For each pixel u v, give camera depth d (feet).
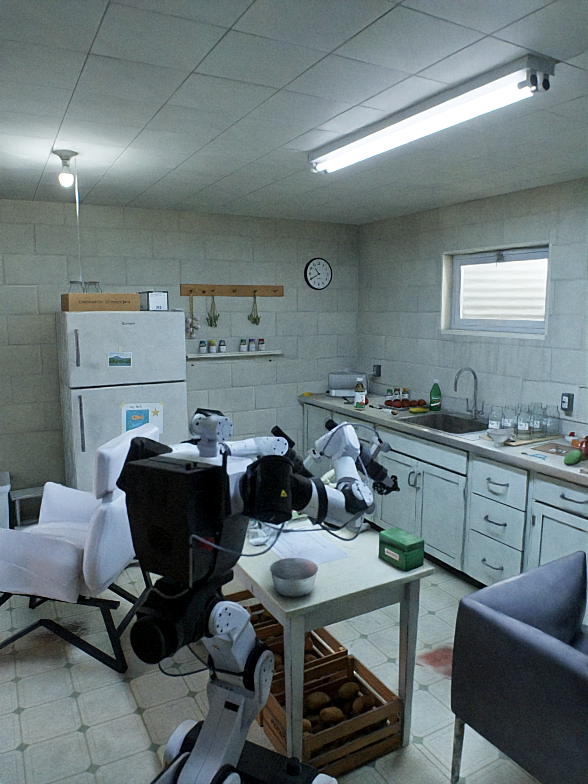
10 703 7.555
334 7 4.302
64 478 13.135
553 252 10.660
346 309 16.352
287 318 15.459
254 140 7.895
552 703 4.935
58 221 12.368
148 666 8.451
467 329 13.202
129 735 7.022
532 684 5.119
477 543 10.371
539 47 4.930
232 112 6.726
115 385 11.262
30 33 4.624
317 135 7.671
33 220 12.120
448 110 6.105
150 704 7.609
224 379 14.791
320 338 16.052
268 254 14.941
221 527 4.538
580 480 8.261
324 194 11.779
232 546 4.752
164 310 11.785
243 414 15.183
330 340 16.224
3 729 7.057
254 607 9.520
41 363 12.589
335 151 8.042
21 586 8.087
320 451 5.739
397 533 6.649
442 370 13.613
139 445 5.072
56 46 4.886
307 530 5.217
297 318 15.611
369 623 9.645
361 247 16.162
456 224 12.835
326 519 4.811
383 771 6.455
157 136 7.651
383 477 5.885
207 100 6.315
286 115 6.849
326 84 5.869
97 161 8.919
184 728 6.303
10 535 7.925
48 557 7.823
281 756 5.930
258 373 15.244
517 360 11.616
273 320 15.263
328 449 5.729
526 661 5.180
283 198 12.205
